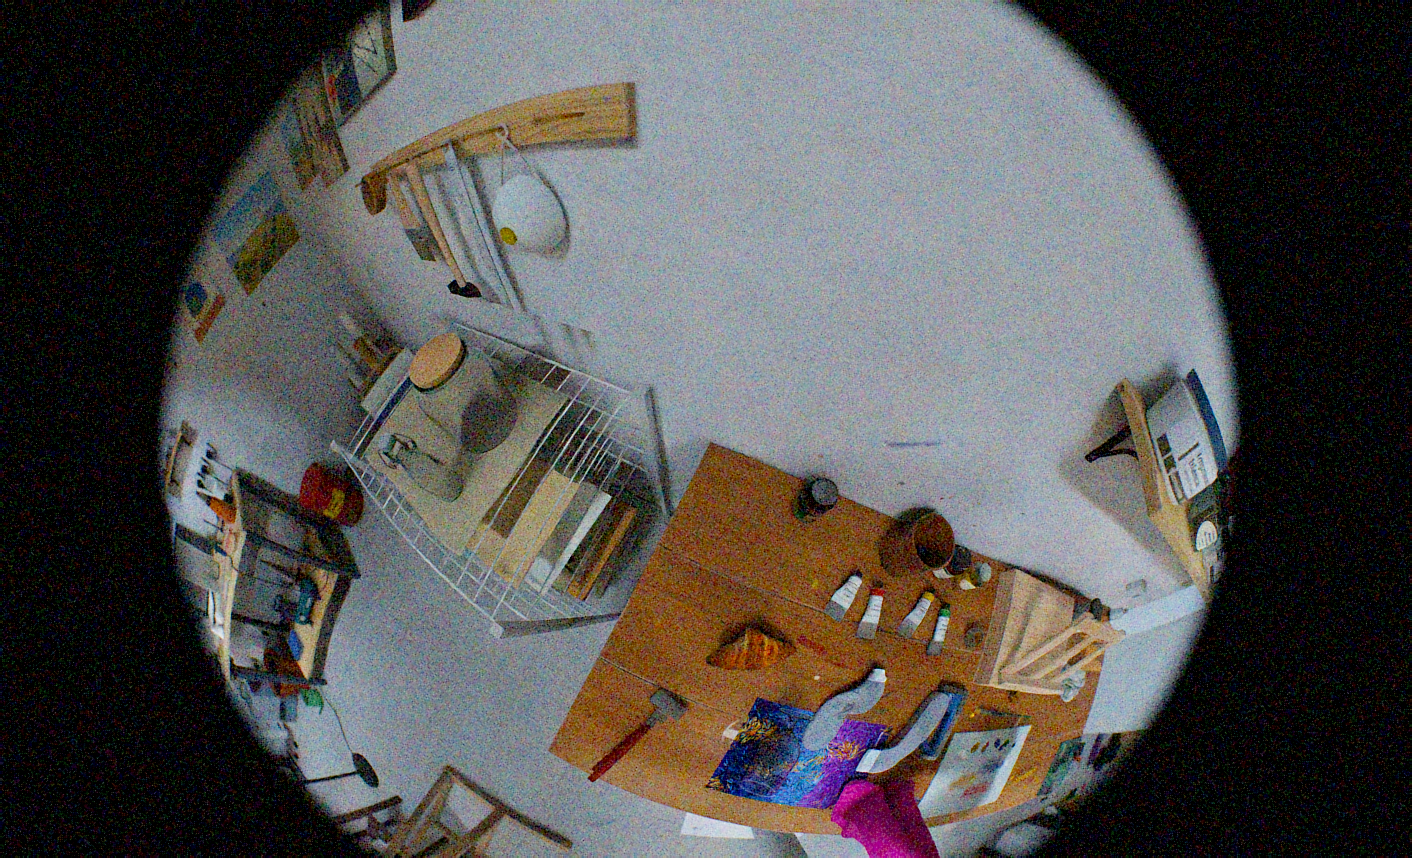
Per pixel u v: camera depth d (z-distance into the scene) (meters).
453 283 0.496
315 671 0.670
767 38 0.115
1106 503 0.251
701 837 0.661
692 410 0.613
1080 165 0.063
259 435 0.624
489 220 0.386
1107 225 0.077
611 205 0.311
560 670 1.051
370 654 0.885
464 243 0.452
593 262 0.399
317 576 0.871
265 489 0.681
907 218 0.202
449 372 0.377
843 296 0.299
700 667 0.470
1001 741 0.304
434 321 0.827
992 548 0.524
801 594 0.534
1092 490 0.261
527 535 0.570
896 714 0.405
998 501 0.409
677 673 0.463
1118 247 0.080
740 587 0.539
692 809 0.322
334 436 1.170
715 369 0.488
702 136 0.213
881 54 0.095
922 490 0.493
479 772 0.714
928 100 0.109
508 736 0.856
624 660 0.469
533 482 0.621
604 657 0.469
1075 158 0.062
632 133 0.219
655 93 0.184
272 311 0.549
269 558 0.667
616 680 0.450
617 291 0.431
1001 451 0.335
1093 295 0.129
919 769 0.326
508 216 0.300
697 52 0.140
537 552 0.557
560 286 0.467
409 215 0.360
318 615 0.767
